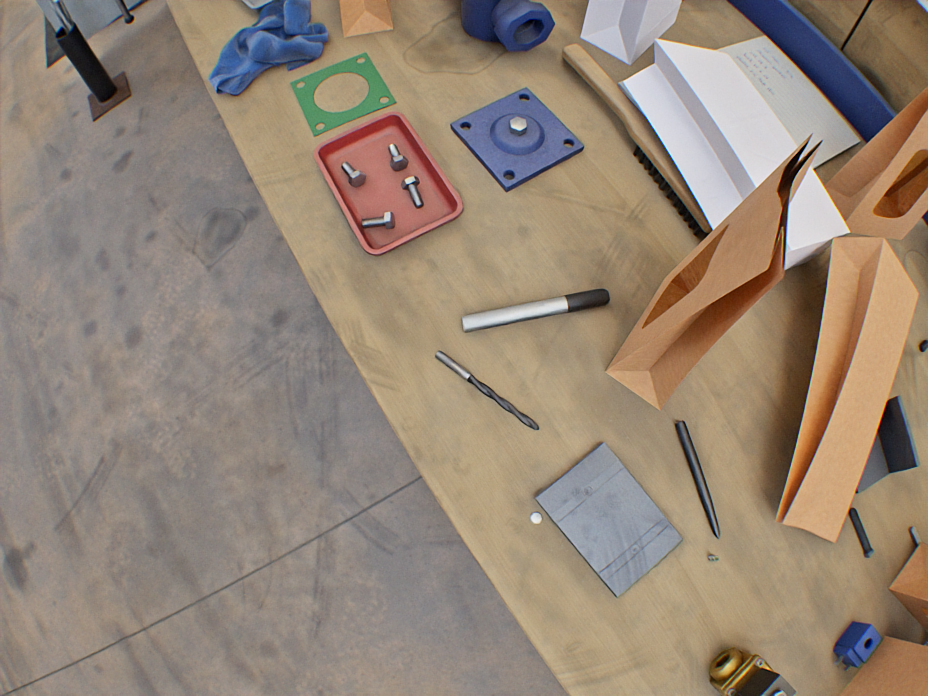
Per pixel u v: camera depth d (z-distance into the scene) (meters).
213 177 1.679
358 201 0.615
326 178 0.603
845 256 0.493
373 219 0.593
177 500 1.401
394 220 0.600
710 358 0.562
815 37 0.616
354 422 1.459
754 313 0.575
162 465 1.428
